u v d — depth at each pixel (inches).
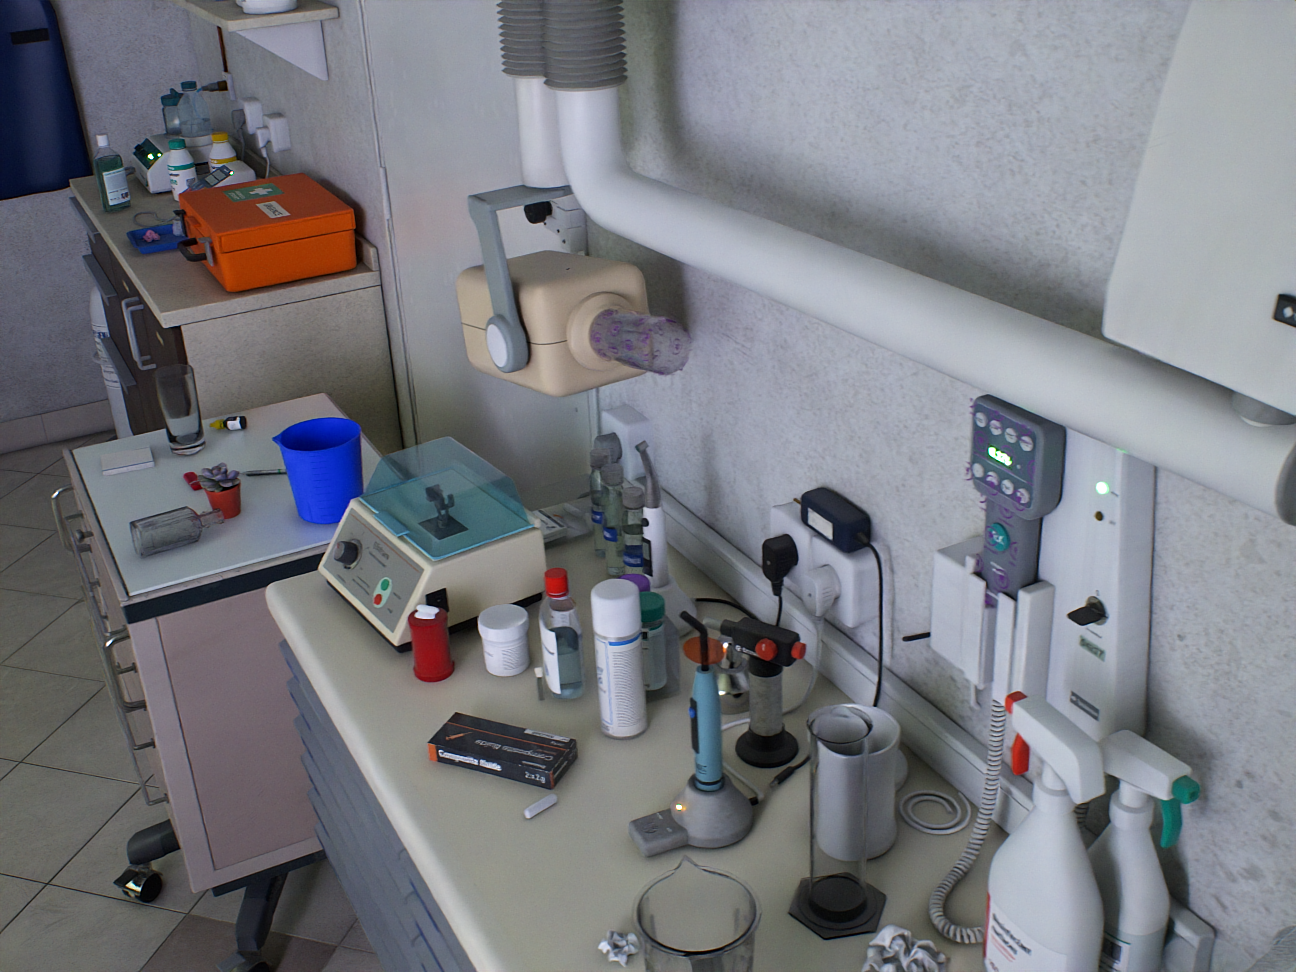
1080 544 47.16
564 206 79.17
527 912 53.74
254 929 93.21
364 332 120.70
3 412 172.88
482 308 69.51
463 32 89.63
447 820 58.71
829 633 65.52
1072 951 45.81
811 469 64.69
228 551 83.60
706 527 75.12
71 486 98.29
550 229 82.36
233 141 157.08
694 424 74.14
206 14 114.44
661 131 69.54
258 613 83.56
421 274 109.64
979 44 47.95
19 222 165.88
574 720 64.45
